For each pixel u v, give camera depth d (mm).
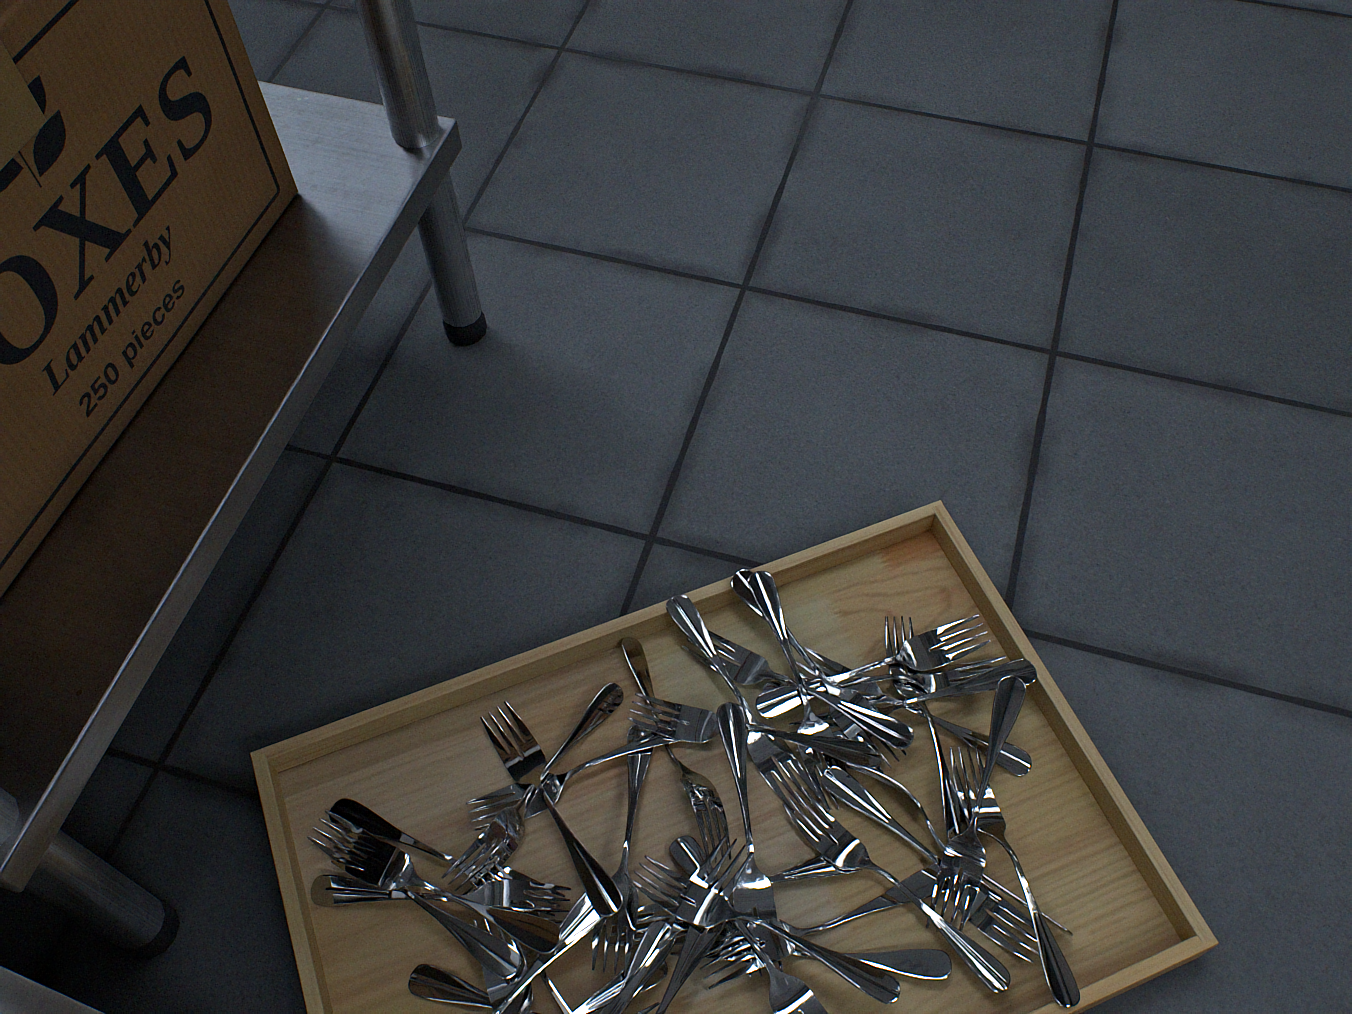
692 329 1155
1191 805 894
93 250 722
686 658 954
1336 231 1211
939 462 1066
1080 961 824
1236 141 1286
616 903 817
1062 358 1128
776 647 957
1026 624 977
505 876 846
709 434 1087
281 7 1443
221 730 940
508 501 1051
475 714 931
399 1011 814
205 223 819
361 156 943
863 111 1323
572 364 1134
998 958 826
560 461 1074
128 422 800
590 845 874
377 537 1034
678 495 1052
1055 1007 783
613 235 1226
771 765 902
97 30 682
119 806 908
